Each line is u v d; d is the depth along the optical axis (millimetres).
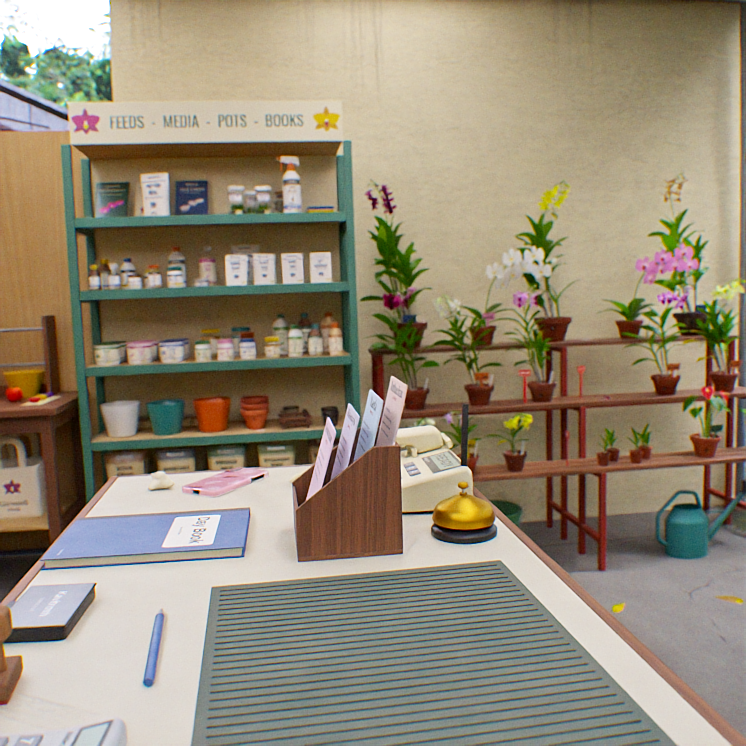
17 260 3309
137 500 1121
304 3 3366
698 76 3659
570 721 503
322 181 3438
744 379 3759
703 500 3783
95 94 21924
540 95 3559
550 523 3657
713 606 2683
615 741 477
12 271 3311
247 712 527
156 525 951
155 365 3080
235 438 3157
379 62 3439
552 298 3419
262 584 770
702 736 483
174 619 697
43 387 3350
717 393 3309
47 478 2906
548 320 3375
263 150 3245
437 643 624
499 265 3617
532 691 544
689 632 2490
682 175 3397
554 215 3265
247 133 3044
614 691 539
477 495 1089
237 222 3067
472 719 509
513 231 3609
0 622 555
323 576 794
